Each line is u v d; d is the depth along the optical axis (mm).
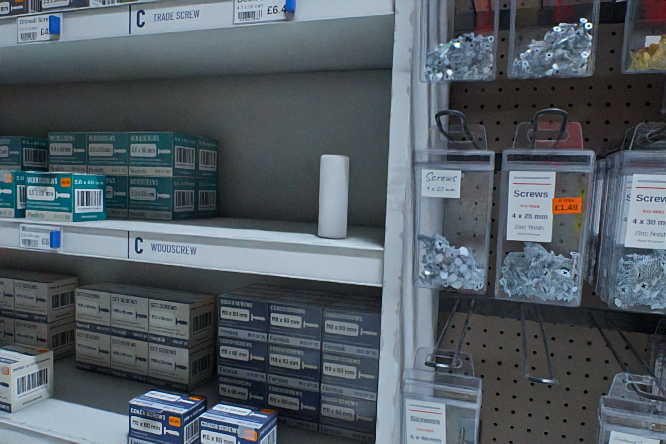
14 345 846
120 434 719
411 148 532
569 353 761
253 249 586
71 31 656
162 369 886
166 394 713
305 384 751
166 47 742
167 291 946
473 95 784
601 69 723
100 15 639
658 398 372
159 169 799
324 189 604
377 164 843
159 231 627
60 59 840
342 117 858
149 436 677
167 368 882
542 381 398
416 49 525
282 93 892
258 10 561
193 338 872
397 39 510
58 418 759
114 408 800
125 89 1005
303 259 566
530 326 778
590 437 759
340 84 855
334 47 711
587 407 758
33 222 695
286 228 735
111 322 922
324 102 867
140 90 993
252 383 781
